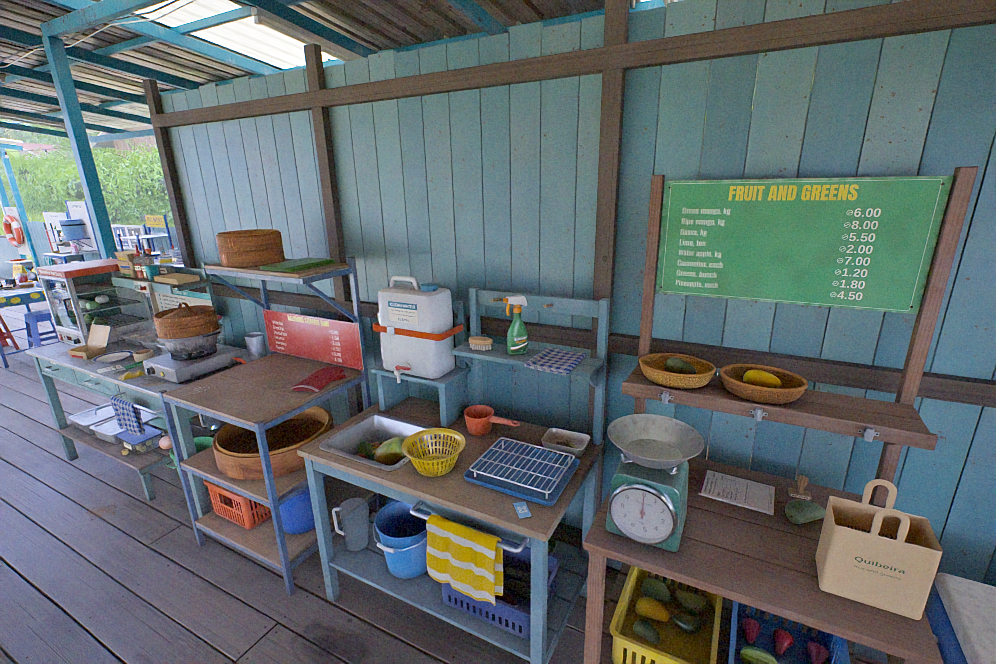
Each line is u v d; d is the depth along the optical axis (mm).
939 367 1439
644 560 1270
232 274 2190
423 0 2862
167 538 2508
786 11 1377
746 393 1371
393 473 1711
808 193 1341
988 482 1460
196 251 3077
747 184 1404
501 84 1805
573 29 1657
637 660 1443
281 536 2044
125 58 4022
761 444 1747
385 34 3390
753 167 1521
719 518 1421
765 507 1451
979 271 1337
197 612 2065
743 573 1221
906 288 1297
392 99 2072
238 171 2675
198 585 2206
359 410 2705
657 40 1509
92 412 3240
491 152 1928
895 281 1304
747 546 1311
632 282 1805
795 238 1385
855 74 1345
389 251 2321
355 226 2380
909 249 1271
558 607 1796
